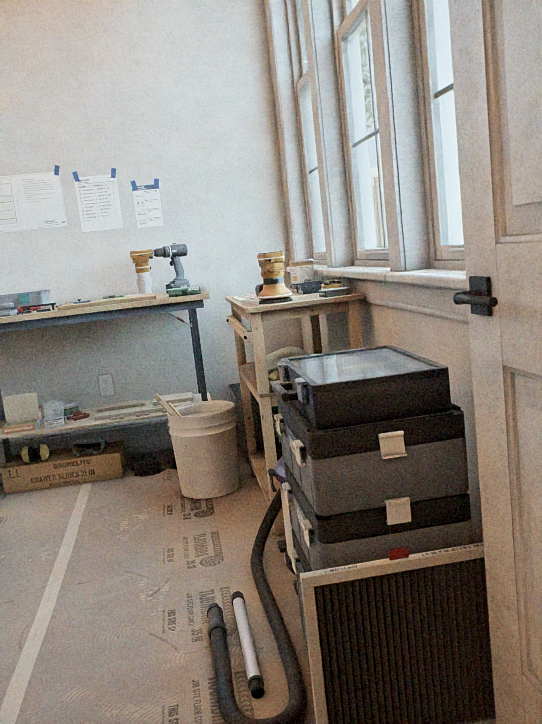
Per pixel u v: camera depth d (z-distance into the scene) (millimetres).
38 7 3573
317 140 2963
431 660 1469
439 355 1945
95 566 2519
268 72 3778
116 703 1722
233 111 3779
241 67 3754
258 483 3215
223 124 3781
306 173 3725
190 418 3019
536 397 1118
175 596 2230
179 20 3678
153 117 3725
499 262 1156
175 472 3518
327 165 2918
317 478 1435
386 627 1446
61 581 2428
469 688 1492
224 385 3977
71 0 3590
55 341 3810
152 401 3761
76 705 1732
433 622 1446
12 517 3127
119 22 3637
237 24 3722
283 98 3711
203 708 1666
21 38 3581
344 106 2855
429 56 1973
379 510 1461
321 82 2869
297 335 3998
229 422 3098
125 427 3911
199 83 3735
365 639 1442
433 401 1465
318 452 1424
